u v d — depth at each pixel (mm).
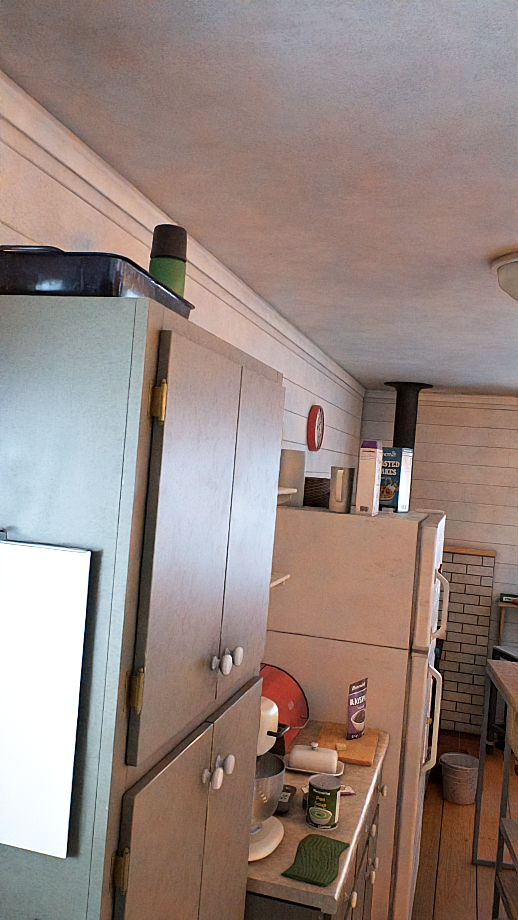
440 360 4110
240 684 1569
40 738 1014
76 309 1034
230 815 1499
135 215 1856
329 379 4458
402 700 2751
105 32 1157
